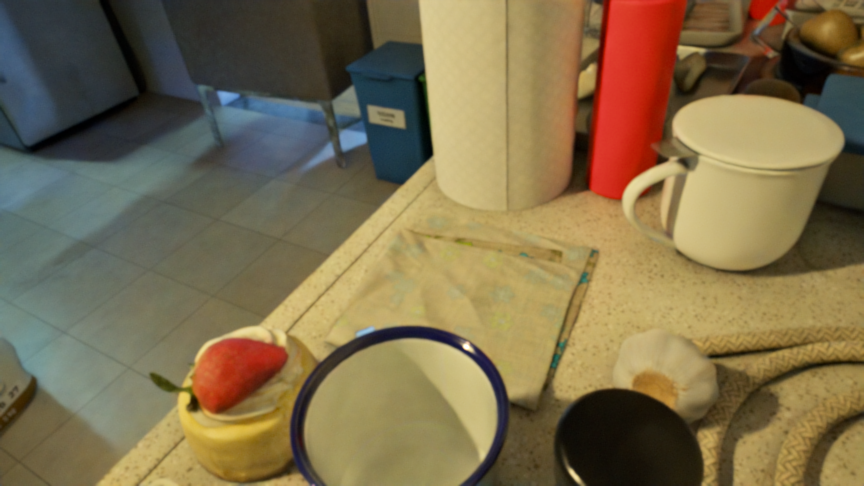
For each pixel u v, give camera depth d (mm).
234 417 270
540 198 459
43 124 2500
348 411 267
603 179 453
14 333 1611
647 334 285
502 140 419
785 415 293
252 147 2415
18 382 1358
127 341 1544
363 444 289
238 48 2027
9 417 1340
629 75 393
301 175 2186
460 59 391
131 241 1929
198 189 2170
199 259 1813
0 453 1292
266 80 2066
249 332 310
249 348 278
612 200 459
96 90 2668
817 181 326
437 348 257
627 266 394
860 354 308
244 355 273
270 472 286
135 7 2696
